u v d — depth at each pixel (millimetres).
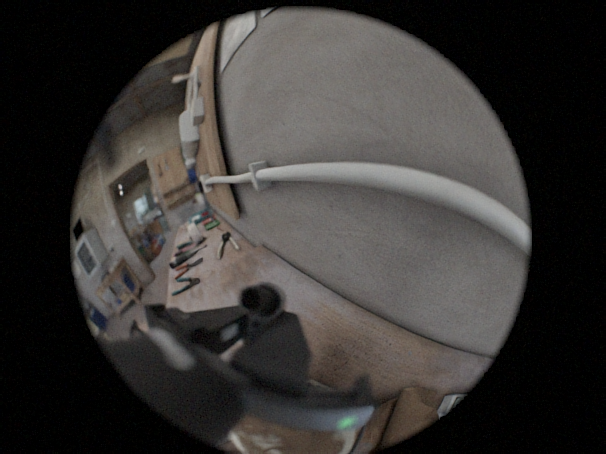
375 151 94
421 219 90
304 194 190
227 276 326
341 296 251
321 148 131
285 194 223
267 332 70
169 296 304
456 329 63
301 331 76
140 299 943
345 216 158
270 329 75
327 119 104
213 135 246
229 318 79
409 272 120
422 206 85
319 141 127
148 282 1288
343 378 109
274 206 268
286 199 227
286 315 103
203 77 125
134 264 1032
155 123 639
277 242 343
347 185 135
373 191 117
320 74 68
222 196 405
